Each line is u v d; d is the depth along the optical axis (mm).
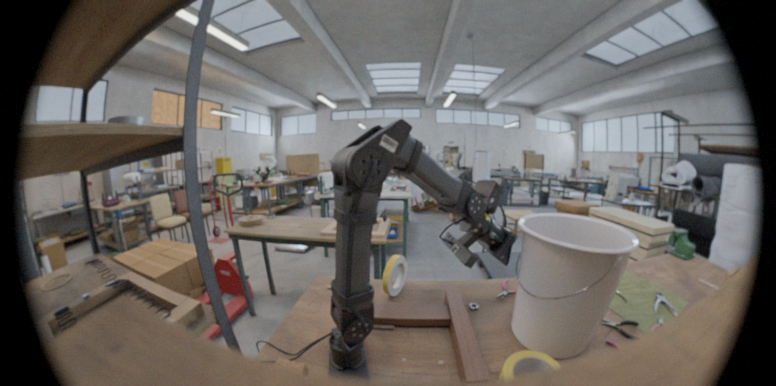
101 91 2506
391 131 315
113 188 3262
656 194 3169
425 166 377
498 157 11636
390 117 11899
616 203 2693
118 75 2872
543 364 291
